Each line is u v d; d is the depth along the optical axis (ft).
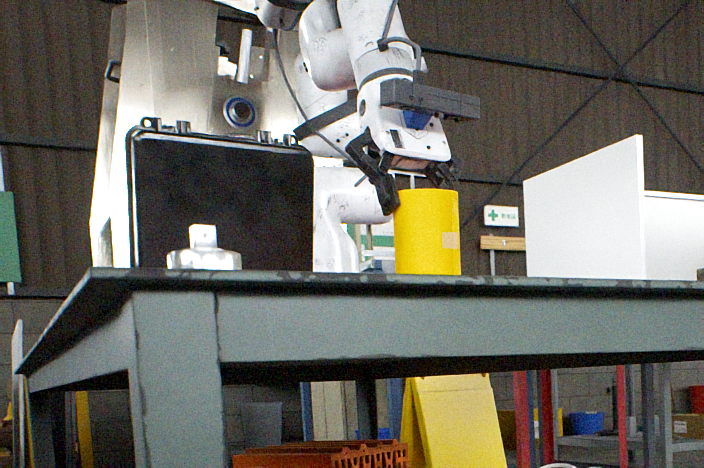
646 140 27.955
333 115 5.089
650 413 11.041
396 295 1.841
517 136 25.697
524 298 1.991
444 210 3.619
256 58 7.017
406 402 8.613
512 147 25.524
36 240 19.875
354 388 15.101
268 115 5.883
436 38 24.214
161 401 1.616
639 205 10.741
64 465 10.910
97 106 20.308
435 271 3.633
